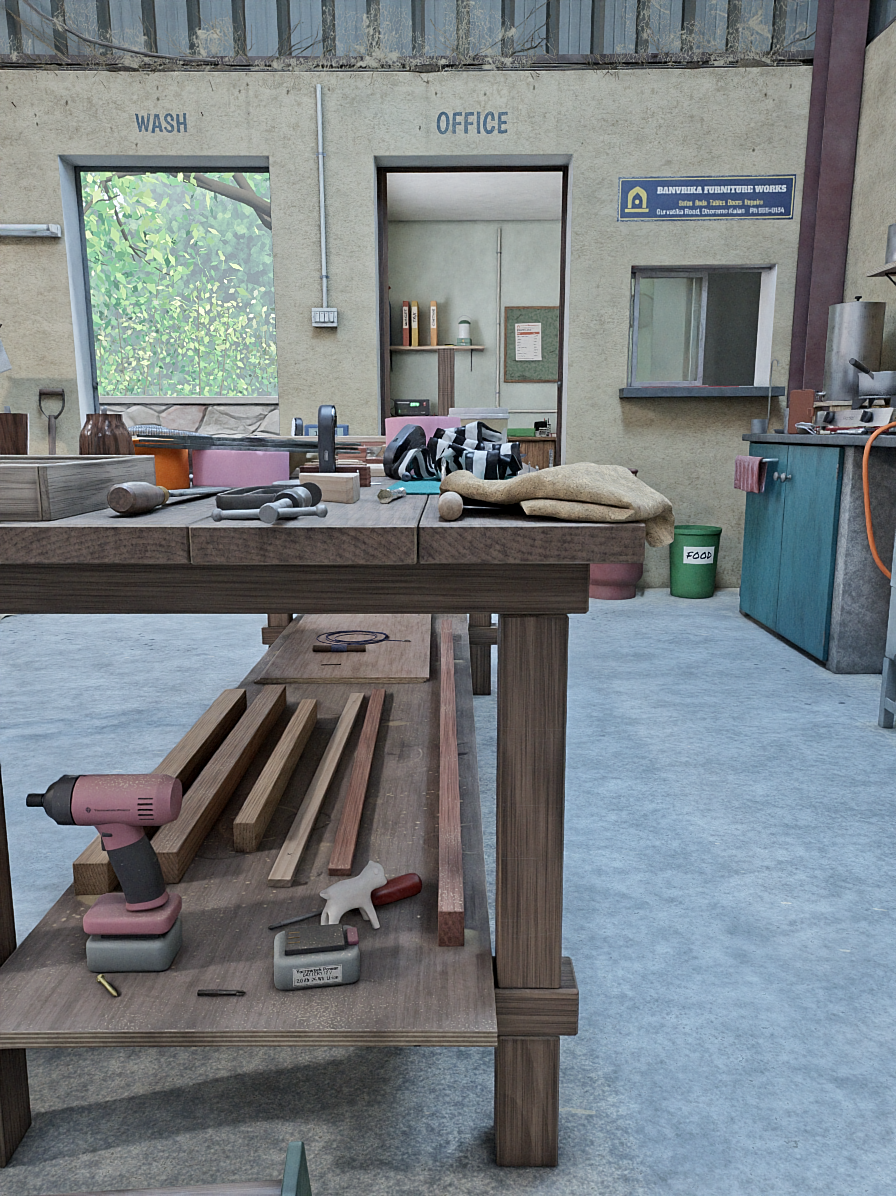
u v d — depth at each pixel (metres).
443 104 4.379
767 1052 1.258
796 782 2.199
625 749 2.422
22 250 4.523
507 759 0.971
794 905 1.638
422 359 7.647
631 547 0.805
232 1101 1.169
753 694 2.918
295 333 4.582
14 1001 0.979
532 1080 1.042
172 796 1.006
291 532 0.801
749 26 4.397
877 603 3.108
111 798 0.993
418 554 0.846
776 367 4.590
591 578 4.512
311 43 4.429
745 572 4.050
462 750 1.720
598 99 4.368
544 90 4.363
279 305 4.558
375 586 0.936
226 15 4.410
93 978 1.017
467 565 0.931
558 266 7.501
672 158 4.413
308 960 0.986
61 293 4.559
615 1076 1.210
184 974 1.022
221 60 4.440
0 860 1.049
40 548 0.810
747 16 4.389
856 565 3.084
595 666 3.261
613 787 2.167
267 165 4.588
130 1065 1.236
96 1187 1.043
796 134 4.390
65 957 1.057
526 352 7.616
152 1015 0.953
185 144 4.424
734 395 4.491
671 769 2.281
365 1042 0.928
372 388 4.628
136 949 1.018
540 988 1.025
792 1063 1.237
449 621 2.647
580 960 1.468
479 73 4.352
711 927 1.565
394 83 4.364
